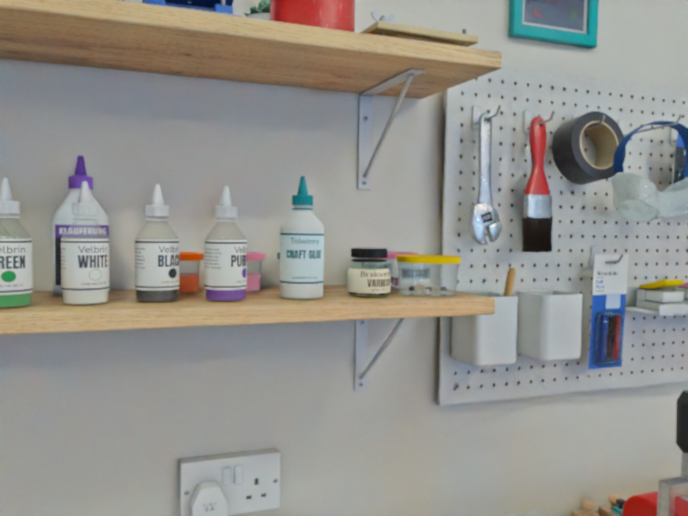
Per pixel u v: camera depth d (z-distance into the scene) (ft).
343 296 2.686
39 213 2.715
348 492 3.314
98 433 2.851
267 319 2.360
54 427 2.784
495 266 3.463
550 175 3.561
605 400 3.908
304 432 3.207
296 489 3.208
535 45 3.578
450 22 3.376
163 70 2.788
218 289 2.397
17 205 2.185
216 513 2.901
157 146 2.874
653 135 3.817
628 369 3.849
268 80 2.950
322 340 3.214
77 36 2.298
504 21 3.496
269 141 3.059
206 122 2.946
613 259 3.572
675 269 3.942
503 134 3.434
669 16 3.921
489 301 2.708
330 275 3.210
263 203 3.065
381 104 3.259
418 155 3.351
